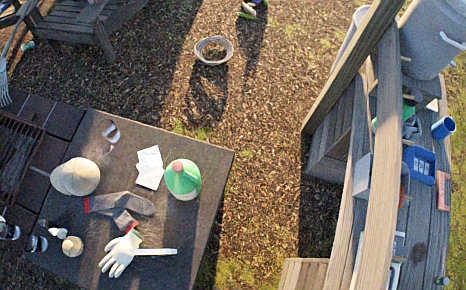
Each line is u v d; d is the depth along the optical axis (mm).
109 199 1199
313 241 1678
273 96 2044
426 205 1017
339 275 905
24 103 1364
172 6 2338
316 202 1772
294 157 1878
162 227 1178
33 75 2006
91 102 1939
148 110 1940
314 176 1826
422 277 907
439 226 986
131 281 1081
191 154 1309
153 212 1196
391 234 633
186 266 1124
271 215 1726
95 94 1966
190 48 2166
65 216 1157
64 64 2057
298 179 1823
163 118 1918
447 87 2242
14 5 1739
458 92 2236
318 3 2486
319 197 1786
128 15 2109
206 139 1886
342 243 949
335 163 1546
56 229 1048
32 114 1323
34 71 2021
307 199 1777
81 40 1761
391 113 804
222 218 1702
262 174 1821
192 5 2359
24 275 1453
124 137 1319
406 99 896
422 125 1159
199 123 1926
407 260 931
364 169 966
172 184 1058
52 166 1244
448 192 1044
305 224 1716
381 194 736
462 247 1691
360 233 956
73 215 1162
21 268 1467
